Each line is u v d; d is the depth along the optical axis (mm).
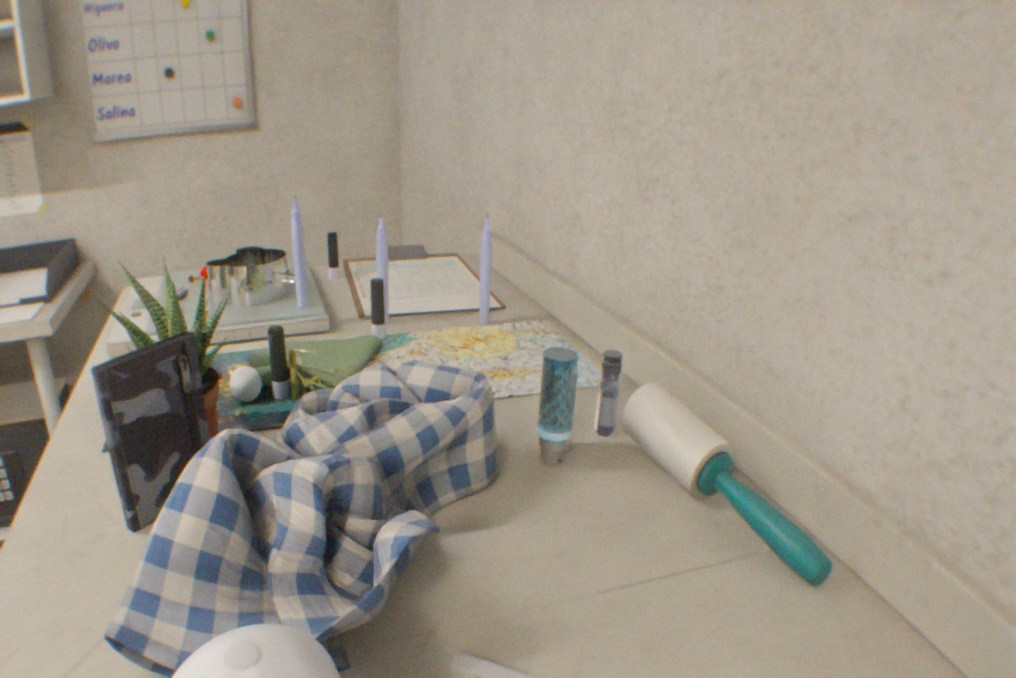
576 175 864
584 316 861
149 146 1625
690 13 589
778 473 546
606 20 733
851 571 476
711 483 536
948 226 375
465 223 1343
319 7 1597
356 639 422
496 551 499
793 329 530
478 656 411
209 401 578
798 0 460
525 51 959
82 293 1710
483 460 561
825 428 508
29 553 487
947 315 387
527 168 1013
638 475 591
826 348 497
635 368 755
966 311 372
